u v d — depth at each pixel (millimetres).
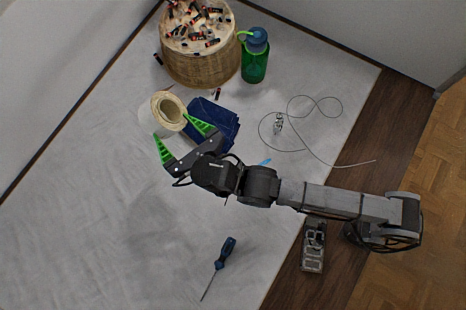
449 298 1692
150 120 684
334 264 930
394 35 996
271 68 1121
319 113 1071
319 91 1095
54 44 877
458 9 820
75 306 893
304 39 1157
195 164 551
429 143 1953
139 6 1123
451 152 1936
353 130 1054
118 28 1083
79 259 931
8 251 936
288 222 965
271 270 924
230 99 1085
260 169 561
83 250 938
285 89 1097
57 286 908
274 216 970
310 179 1004
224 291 907
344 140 1043
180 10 987
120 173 1008
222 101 1083
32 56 834
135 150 1031
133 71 1116
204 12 970
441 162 1917
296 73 1115
